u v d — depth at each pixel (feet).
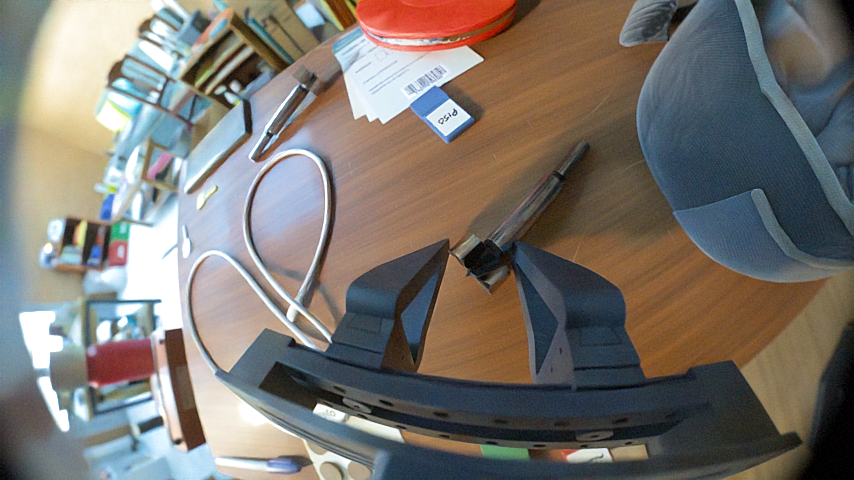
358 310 0.245
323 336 0.524
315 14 5.643
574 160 0.412
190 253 0.798
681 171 0.261
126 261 6.391
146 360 0.908
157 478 3.001
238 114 0.863
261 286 0.623
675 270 0.321
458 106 0.539
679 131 0.245
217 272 0.707
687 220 0.274
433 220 0.515
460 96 0.574
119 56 5.006
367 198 0.581
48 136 4.897
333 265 0.564
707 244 0.240
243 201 0.741
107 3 3.530
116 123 6.020
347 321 0.238
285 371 0.208
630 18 0.342
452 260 0.480
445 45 0.564
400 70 0.653
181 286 0.777
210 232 0.774
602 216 0.402
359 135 0.641
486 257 0.395
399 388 0.167
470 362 0.414
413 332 0.317
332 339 0.217
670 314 0.304
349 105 0.686
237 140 0.820
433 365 0.434
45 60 3.234
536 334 0.268
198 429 0.726
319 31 5.223
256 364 0.195
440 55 0.623
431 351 0.443
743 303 0.240
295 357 0.204
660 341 0.299
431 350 0.444
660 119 0.288
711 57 0.169
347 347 0.209
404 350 0.256
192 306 0.722
